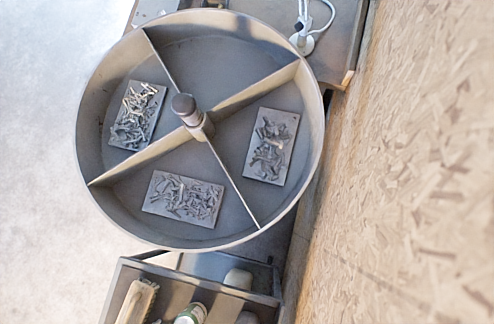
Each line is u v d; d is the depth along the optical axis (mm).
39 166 1859
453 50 273
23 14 2086
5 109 1951
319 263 678
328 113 1230
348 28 910
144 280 840
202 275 1479
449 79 268
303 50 895
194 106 494
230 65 676
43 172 1850
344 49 897
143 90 655
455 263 200
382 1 649
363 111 586
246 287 1219
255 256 1673
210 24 659
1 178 1860
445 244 216
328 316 494
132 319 786
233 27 655
